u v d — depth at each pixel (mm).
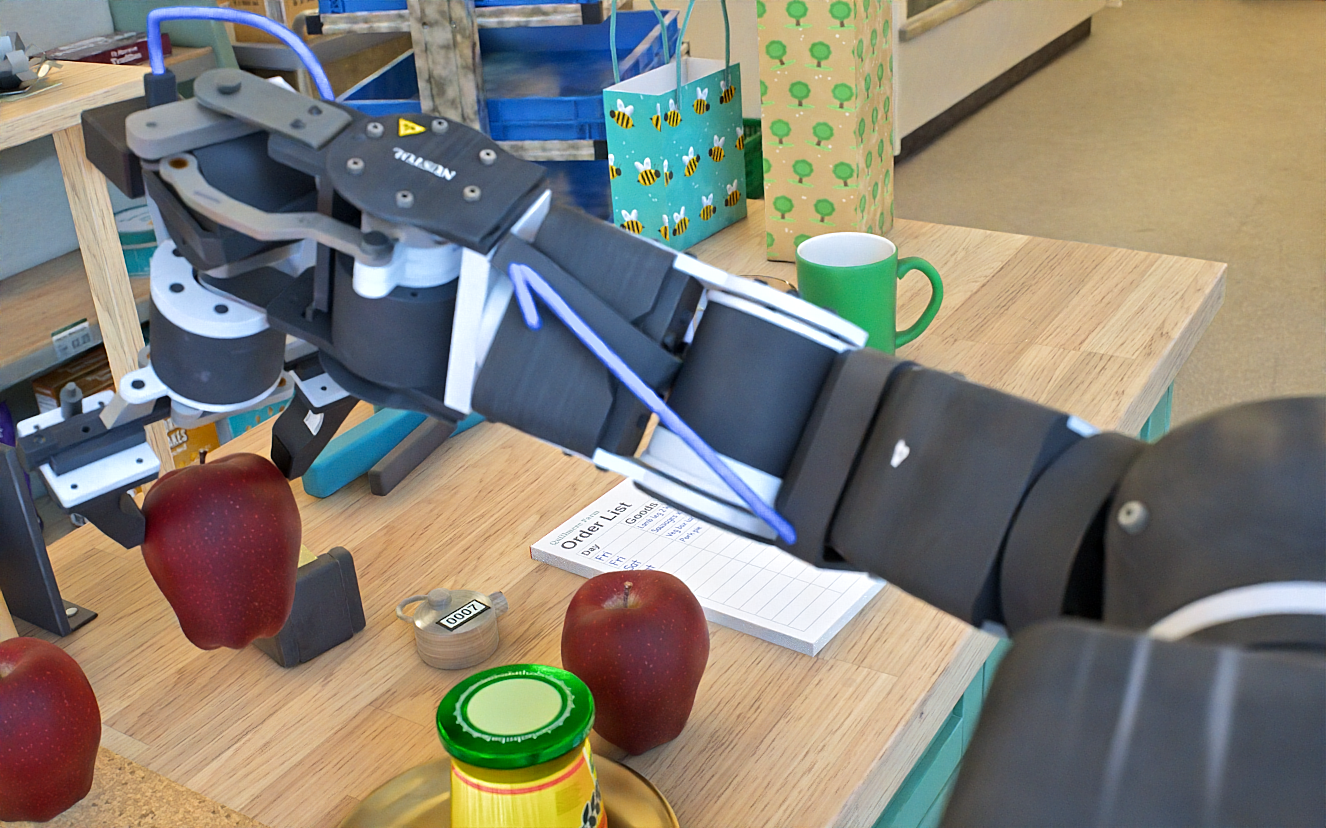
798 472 490
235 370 584
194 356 575
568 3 1910
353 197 483
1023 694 232
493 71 2424
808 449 489
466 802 620
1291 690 226
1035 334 1193
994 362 1150
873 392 463
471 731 611
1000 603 392
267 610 675
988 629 395
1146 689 229
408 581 916
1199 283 1270
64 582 940
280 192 530
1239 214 4050
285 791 742
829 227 1343
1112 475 375
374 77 2160
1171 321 1200
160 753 775
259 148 525
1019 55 5279
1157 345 1159
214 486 655
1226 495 320
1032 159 4617
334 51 2669
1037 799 208
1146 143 4706
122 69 855
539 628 861
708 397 491
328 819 721
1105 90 5331
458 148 515
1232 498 319
